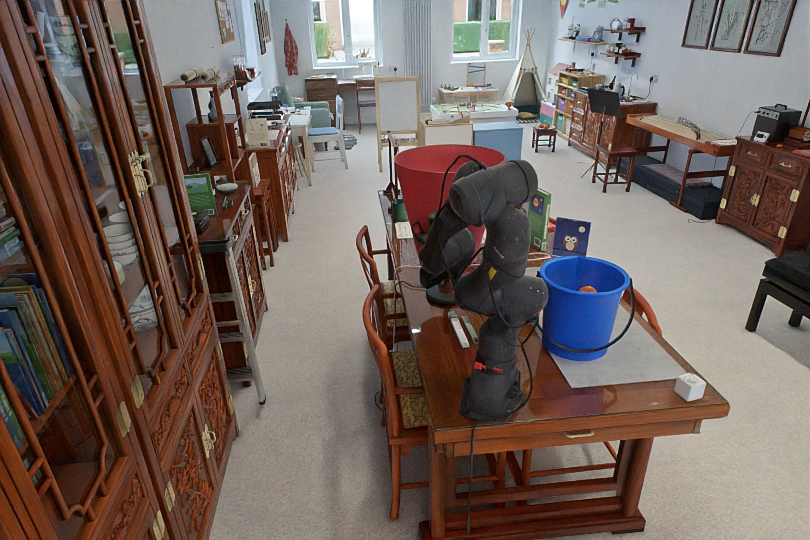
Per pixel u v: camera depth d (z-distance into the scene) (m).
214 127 3.476
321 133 6.696
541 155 7.255
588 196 5.688
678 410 1.535
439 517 1.974
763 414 2.683
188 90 3.654
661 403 1.557
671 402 1.560
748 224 4.520
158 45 3.128
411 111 6.571
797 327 3.362
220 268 2.641
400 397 2.172
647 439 1.907
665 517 2.170
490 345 1.492
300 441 2.593
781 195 4.169
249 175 3.946
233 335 2.575
